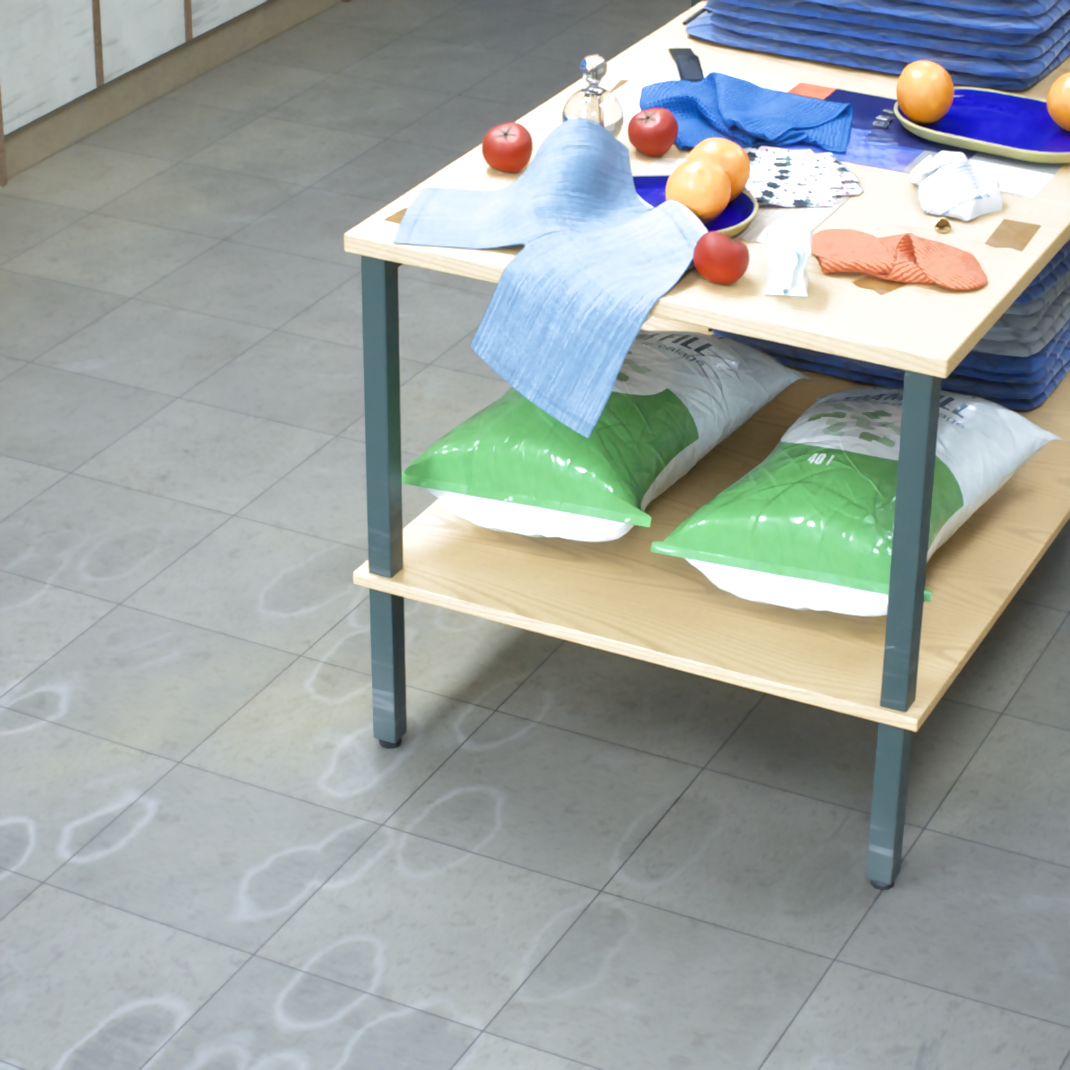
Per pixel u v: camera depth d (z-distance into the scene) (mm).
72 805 3476
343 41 6179
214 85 5908
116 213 5249
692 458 3609
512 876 3359
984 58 3777
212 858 3380
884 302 3119
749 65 3847
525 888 3338
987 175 3374
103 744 3603
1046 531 3614
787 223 3116
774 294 3129
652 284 3136
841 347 3039
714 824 3465
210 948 3218
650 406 3518
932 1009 3136
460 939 3244
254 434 4416
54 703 3690
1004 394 3912
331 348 4710
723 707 3710
